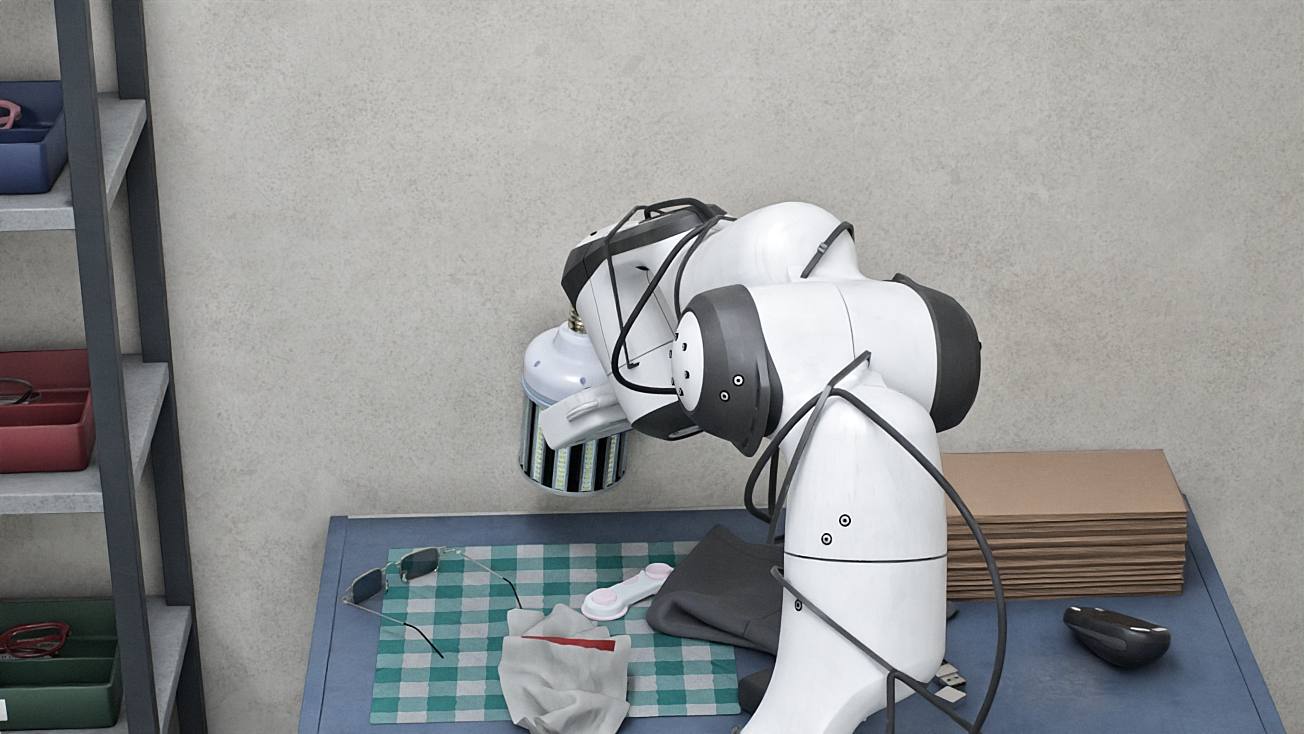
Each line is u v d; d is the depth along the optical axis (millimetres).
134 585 2459
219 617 2817
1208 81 2615
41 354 2584
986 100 2617
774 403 1925
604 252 2313
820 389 1925
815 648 1887
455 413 2732
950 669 2472
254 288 2673
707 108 2613
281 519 2774
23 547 2779
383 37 2575
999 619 1781
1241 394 2749
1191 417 2758
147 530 2775
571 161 2630
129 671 2495
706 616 2528
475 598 2617
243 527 2776
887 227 2666
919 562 1882
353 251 2660
